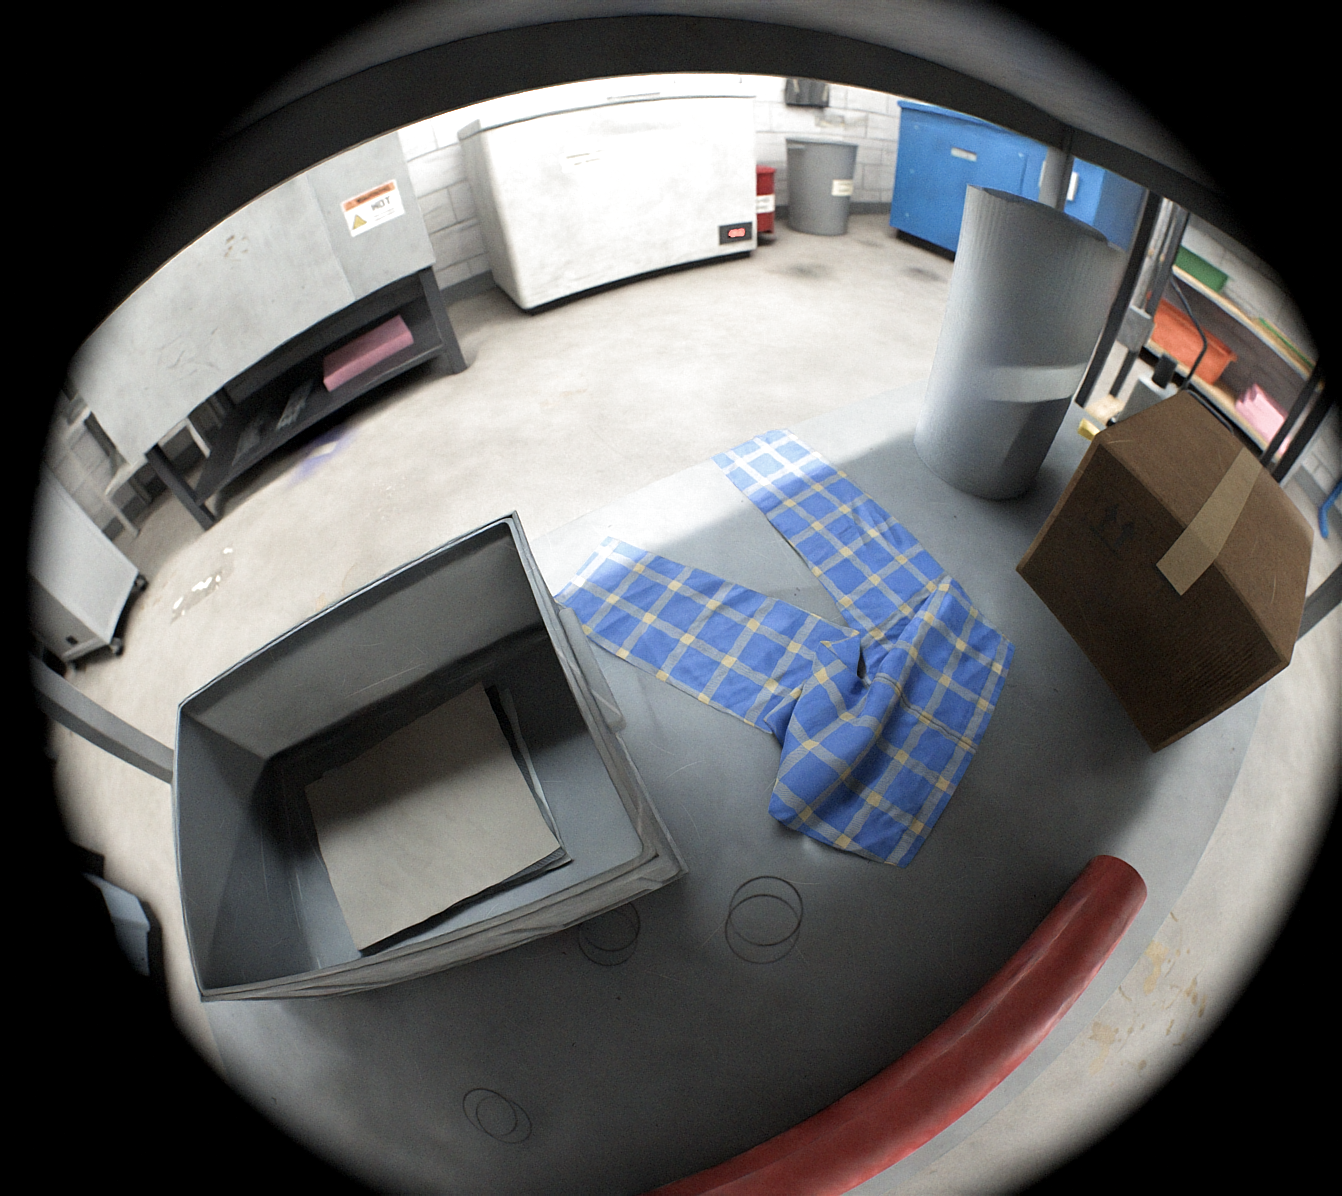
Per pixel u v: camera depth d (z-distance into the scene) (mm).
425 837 452
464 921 414
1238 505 350
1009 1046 244
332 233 854
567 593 641
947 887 414
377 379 1307
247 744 448
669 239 1674
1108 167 445
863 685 546
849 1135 226
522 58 219
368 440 1305
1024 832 432
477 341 1609
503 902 428
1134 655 457
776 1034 348
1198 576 338
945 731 508
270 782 469
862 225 2393
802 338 1429
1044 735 491
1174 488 364
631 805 303
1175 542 357
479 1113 286
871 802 473
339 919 399
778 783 473
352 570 996
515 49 208
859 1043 332
